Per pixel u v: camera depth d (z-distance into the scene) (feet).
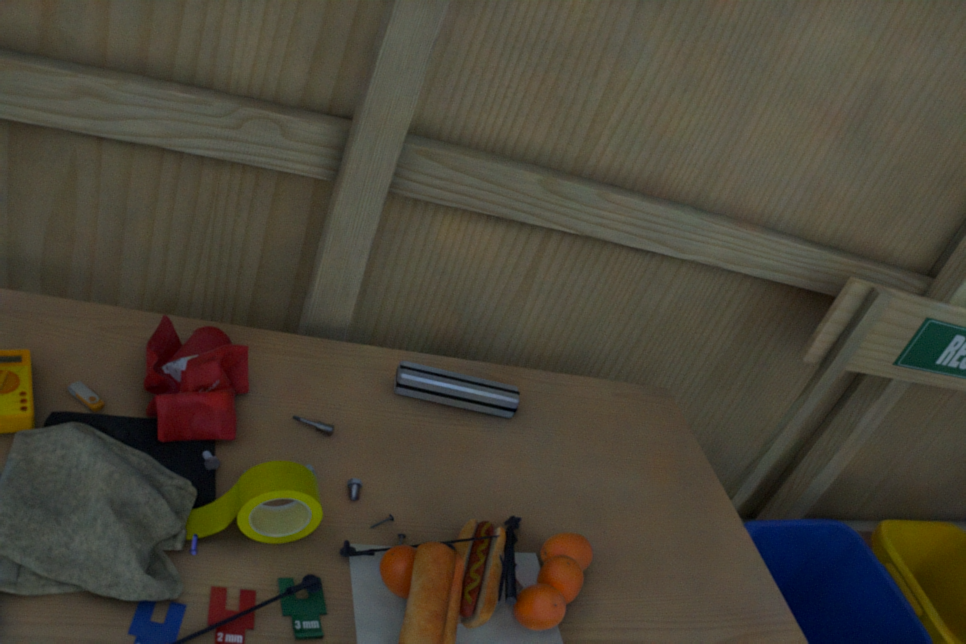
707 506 3.740
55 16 2.990
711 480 3.937
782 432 4.905
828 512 6.973
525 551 3.079
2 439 2.549
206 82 3.351
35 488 2.376
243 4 3.174
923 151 4.514
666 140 4.090
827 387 4.719
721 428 5.748
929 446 6.708
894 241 4.944
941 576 6.091
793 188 4.478
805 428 6.016
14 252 3.615
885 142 4.408
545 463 3.595
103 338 3.196
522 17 3.502
